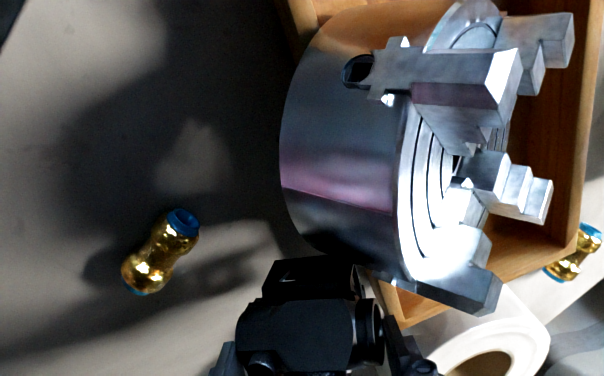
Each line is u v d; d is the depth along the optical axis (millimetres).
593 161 342
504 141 220
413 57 131
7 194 228
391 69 134
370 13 164
